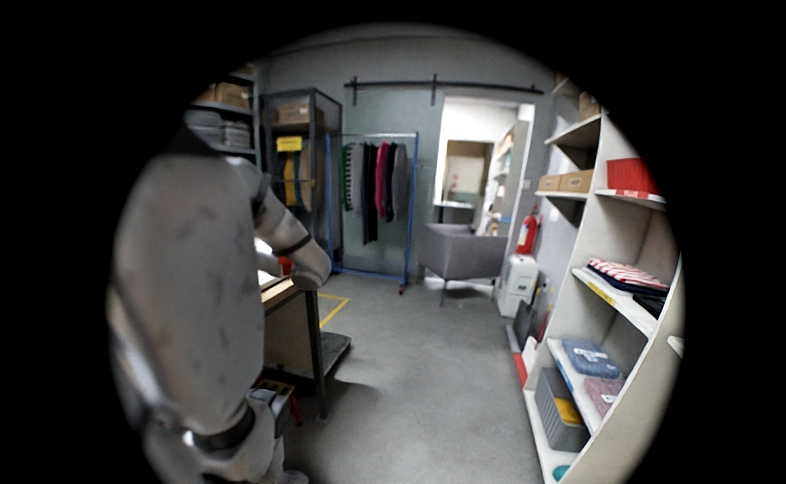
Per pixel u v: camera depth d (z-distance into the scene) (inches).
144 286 6.36
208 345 9.27
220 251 9.36
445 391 59.67
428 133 103.04
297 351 44.21
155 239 6.39
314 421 49.64
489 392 60.07
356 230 128.95
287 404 20.18
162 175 6.31
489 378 64.68
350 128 108.95
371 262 134.33
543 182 66.17
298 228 15.98
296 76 104.86
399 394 57.93
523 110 147.03
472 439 48.03
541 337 82.20
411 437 47.90
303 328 41.62
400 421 51.17
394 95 99.26
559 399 52.69
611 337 45.03
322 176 118.16
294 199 113.19
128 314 6.24
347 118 107.31
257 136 91.15
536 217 105.09
